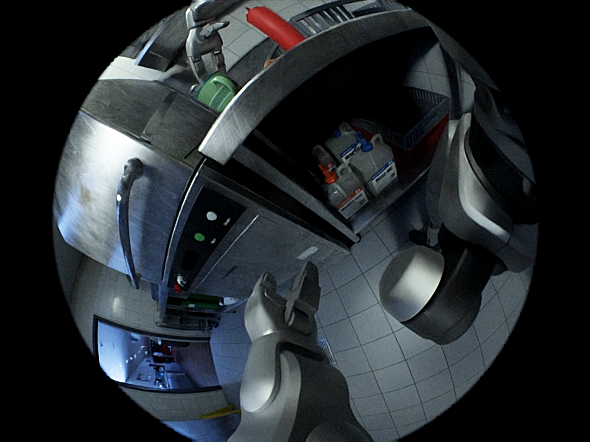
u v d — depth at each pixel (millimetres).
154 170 168
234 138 223
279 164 855
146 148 134
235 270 482
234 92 185
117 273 950
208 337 1601
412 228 621
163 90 273
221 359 1241
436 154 148
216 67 178
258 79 155
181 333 1309
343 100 753
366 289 680
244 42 321
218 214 286
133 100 113
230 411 525
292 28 99
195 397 572
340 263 853
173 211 242
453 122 85
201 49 103
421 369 248
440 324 58
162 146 165
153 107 180
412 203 658
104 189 115
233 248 387
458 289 54
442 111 326
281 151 887
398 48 241
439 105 296
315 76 593
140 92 140
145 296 1211
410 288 93
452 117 354
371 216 670
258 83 161
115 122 69
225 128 203
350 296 724
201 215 272
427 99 395
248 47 356
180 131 237
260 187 379
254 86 163
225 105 216
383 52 347
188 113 335
